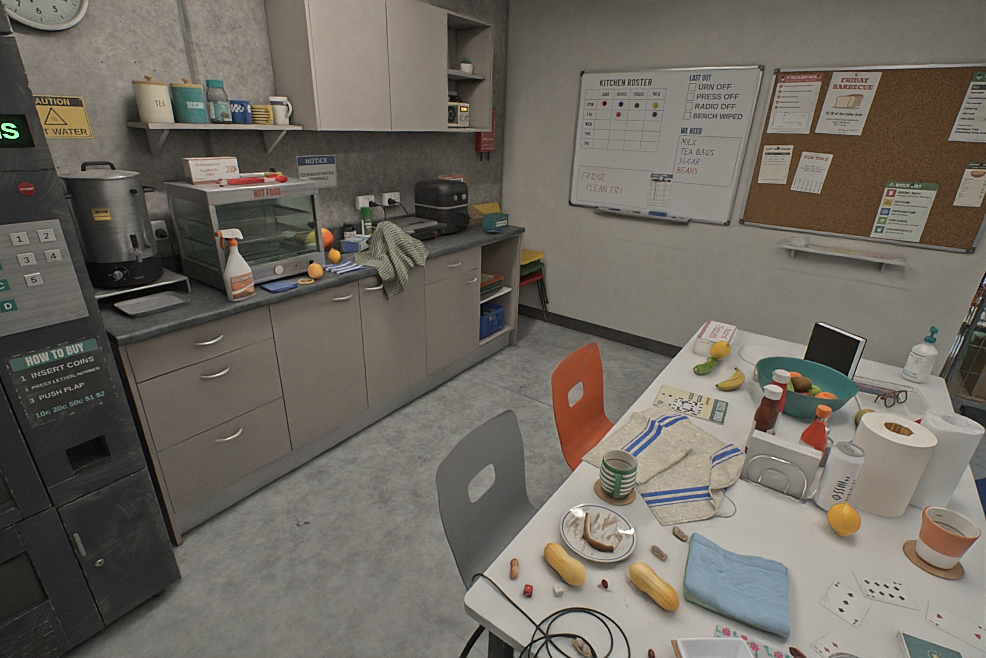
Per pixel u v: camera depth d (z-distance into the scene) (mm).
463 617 1660
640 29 3054
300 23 2082
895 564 1015
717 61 2865
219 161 1943
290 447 2214
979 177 2365
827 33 2543
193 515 1968
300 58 2148
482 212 3826
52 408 1276
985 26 2219
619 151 3347
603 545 1009
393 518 2062
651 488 1202
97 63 1778
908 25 2362
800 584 963
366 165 2858
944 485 1132
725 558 999
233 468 2005
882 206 2612
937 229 2511
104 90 1813
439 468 1174
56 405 1281
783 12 2622
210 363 1814
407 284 2562
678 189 3196
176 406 1753
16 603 1433
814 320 2974
